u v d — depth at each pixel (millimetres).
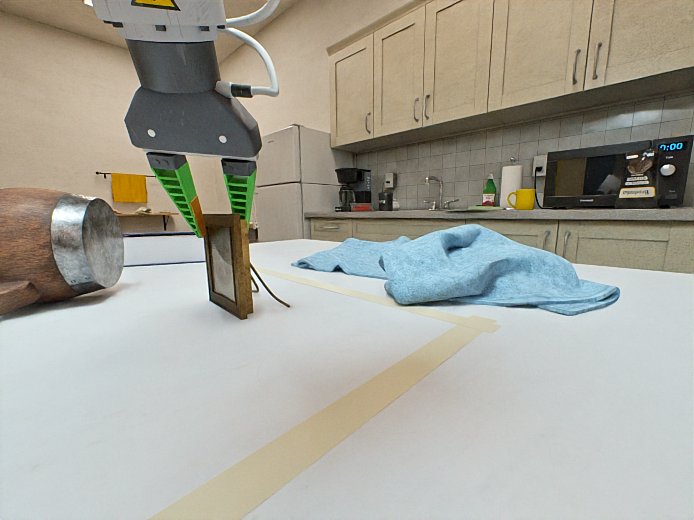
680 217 1009
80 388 178
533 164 1755
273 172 2494
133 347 231
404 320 280
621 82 1278
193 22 188
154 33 188
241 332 257
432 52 1814
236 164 262
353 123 2318
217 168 4731
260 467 121
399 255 355
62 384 182
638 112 1468
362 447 131
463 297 335
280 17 3219
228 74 4121
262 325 273
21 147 3298
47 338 250
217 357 214
